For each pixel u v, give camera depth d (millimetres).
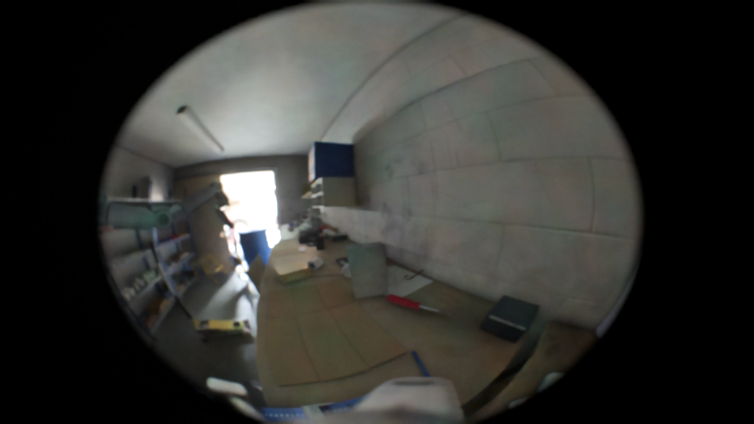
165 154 759
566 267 166
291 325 301
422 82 413
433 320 324
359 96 874
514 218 305
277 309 365
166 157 836
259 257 1142
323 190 988
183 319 526
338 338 270
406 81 478
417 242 646
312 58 418
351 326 319
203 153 1323
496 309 241
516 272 294
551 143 167
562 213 187
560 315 130
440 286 503
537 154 212
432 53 275
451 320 309
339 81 728
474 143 358
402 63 435
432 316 342
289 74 535
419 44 274
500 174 319
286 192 2502
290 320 322
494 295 344
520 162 260
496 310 237
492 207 358
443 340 239
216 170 1809
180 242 1514
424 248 613
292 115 1147
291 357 183
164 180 883
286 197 2513
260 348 190
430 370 151
